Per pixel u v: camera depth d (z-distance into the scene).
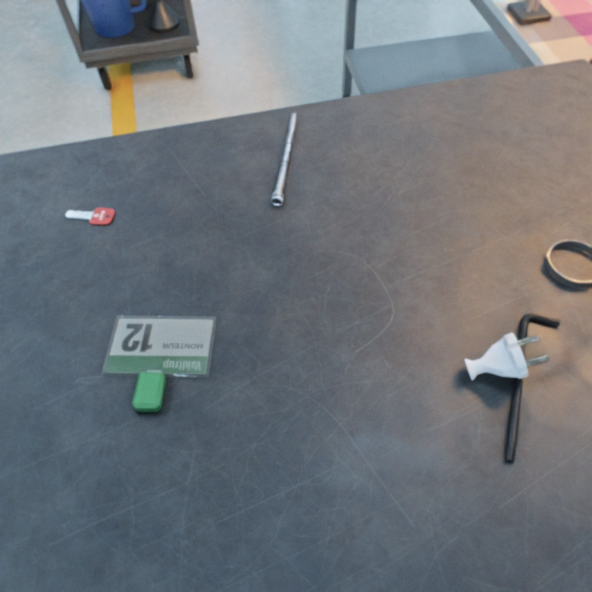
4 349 0.465
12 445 0.416
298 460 0.405
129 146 0.617
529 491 0.390
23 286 0.504
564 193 0.563
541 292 0.491
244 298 0.492
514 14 0.948
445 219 0.544
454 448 0.409
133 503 0.389
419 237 0.531
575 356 0.453
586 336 0.464
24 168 0.598
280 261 0.516
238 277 0.506
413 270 0.508
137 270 0.513
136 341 0.465
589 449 0.407
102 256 0.523
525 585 0.355
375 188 0.571
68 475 0.402
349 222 0.544
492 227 0.537
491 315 0.477
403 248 0.523
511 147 0.606
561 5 0.977
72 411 0.431
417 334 0.467
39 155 0.610
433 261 0.513
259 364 0.453
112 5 2.133
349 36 2.065
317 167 0.592
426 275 0.504
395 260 0.515
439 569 0.362
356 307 0.484
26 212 0.559
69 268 0.515
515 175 0.580
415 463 0.403
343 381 0.443
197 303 0.490
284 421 0.423
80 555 0.370
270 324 0.475
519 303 0.484
